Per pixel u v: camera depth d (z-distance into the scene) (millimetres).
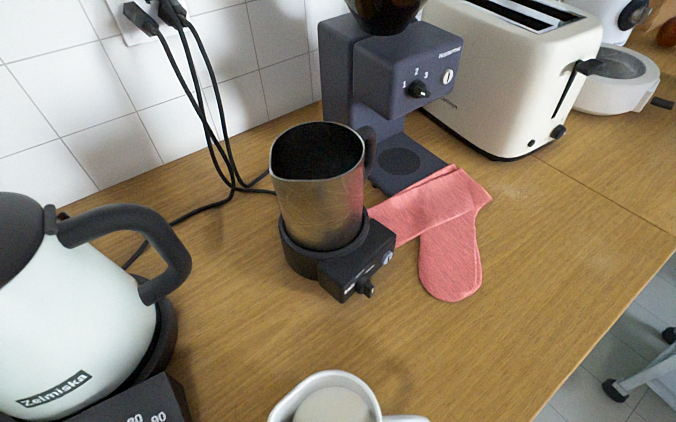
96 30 428
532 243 476
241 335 397
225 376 369
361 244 416
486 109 538
